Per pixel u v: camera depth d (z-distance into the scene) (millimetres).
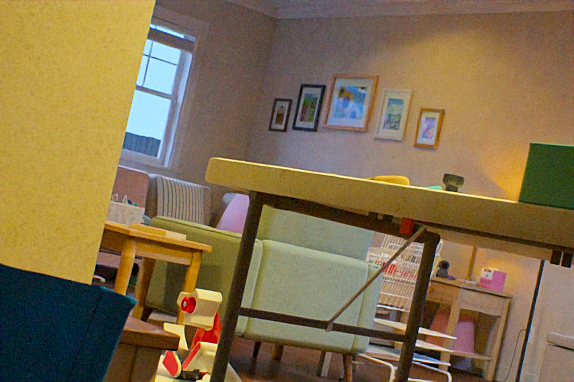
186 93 9965
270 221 4889
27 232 2019
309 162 9676
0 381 918
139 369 1685
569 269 7356
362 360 6967
